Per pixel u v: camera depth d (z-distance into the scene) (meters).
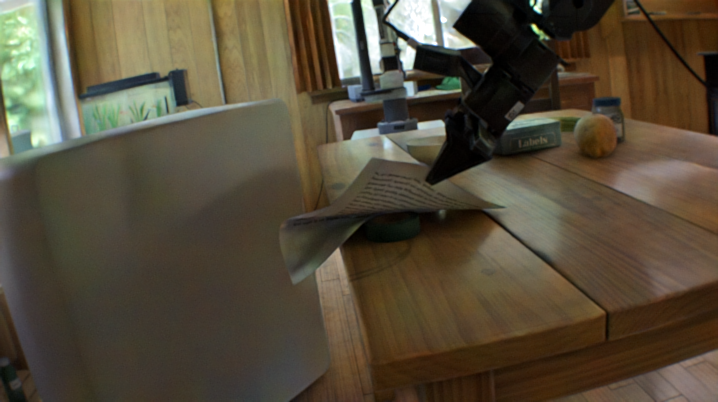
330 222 0.800
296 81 3.350
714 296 0.446
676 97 3.681
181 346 1.412
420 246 0.665
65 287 1.147
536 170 0.952
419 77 3.405
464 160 0.671
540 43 0.637
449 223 0.734
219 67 3.350
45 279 1.168
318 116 3.486
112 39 3.263
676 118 3.712
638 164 0.892
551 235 0.632
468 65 0.638
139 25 3.265
